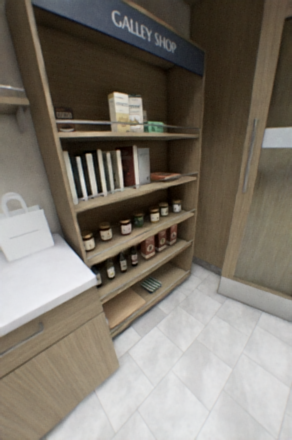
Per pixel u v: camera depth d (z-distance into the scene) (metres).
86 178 0.851
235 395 0.894
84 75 0.849
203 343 1.184
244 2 0.947
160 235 1.417
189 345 1.179
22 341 0.486
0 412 0.535
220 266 1.789
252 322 1.299
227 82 1.179
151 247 1.382
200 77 1.034
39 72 0.505
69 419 0.835
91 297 0.673
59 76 0.778
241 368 1.015
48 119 0.577
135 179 0.997
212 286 1.697
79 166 0.766
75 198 0.789
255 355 1.077
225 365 1.040
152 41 0.719
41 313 0.527
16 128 0.743
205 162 1.540
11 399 0.551
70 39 0.756
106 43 0.837
